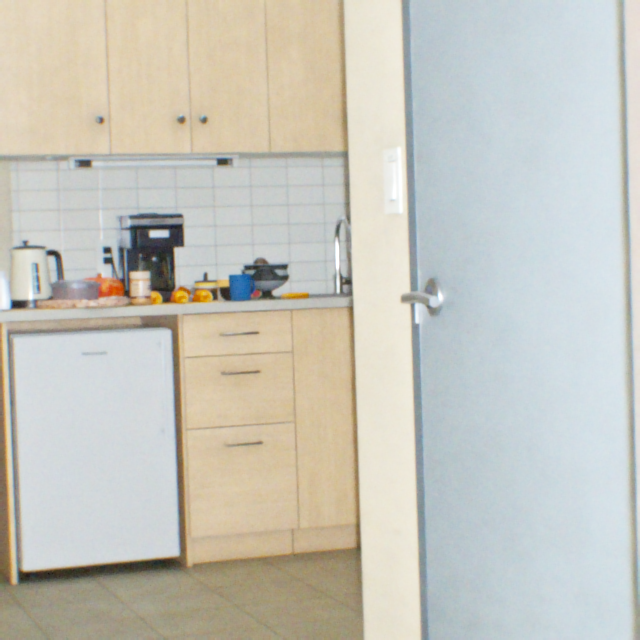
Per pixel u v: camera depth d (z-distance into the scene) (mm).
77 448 5520
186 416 5636
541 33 2272
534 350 2336
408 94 2729
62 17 5740
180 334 5640
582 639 2240
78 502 5527
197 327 5639
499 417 2455
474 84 2484
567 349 2242
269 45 6000
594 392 2176
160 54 5863
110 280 5833
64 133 5754
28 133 5712
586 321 2188
